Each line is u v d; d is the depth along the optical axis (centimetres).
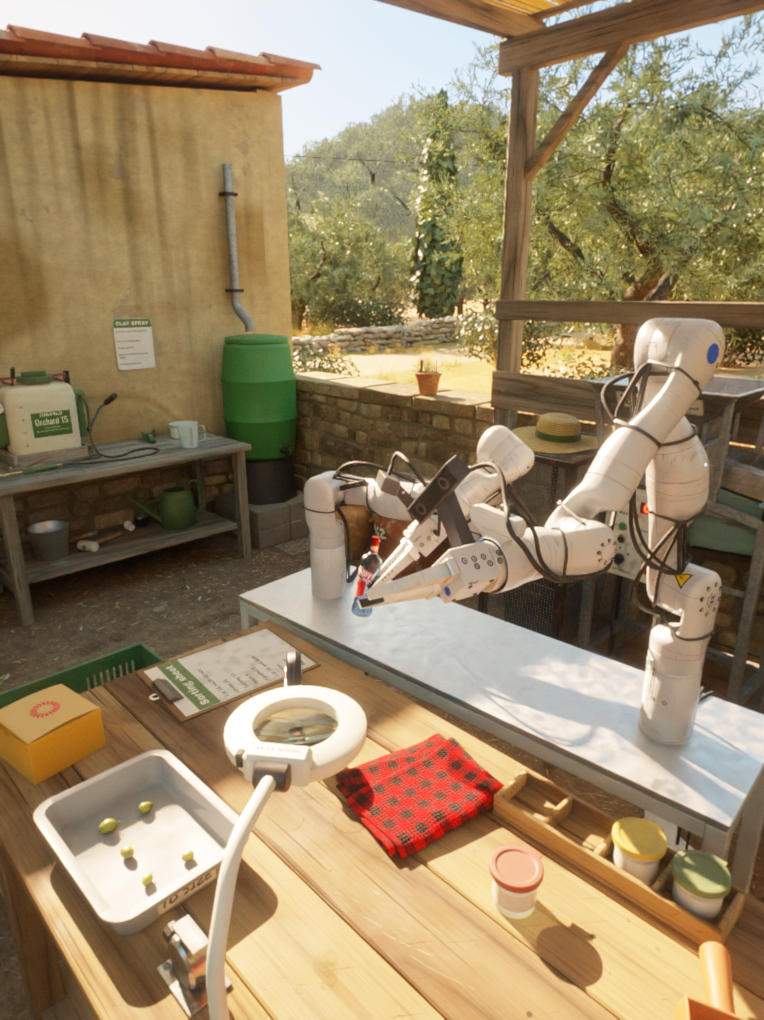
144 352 419.1
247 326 441.6
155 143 395.9
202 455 390.2
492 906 89.2
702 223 712.0
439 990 78.5
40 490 395.9
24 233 360.0
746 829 134.3
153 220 405.3
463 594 85.5
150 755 110.5
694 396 95.3
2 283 358.3
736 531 226.8
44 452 359.3
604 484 94.1
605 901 89.9
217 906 50.5
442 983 79.3
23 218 358.1
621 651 301.6
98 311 395.5
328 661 148.0
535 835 99.4
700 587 111.1
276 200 459.1
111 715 129.3
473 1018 75.4
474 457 369.7
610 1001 77.3
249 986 79.2
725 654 269.1
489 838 100.3
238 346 424.9
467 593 85.9
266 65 420.2
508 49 290.5
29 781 111.9
